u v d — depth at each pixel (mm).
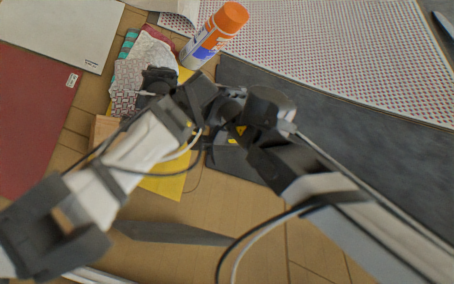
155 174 257
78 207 233
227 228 548
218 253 524
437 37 833
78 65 733
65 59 741
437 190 599
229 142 502
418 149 644
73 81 715
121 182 251
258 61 767
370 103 705
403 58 787
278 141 362
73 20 806
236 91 466
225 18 546
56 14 815
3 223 252
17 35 774
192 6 820
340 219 264
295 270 513
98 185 241
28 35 775
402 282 234
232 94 469
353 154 630
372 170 613
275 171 321
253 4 886
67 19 807
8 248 248
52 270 219
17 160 614
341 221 264
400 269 233
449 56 816
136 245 533
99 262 516
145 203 577
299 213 296
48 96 693
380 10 891
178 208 571
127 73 662
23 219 235
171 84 500
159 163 621
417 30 845
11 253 246
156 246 532
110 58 758
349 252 263
